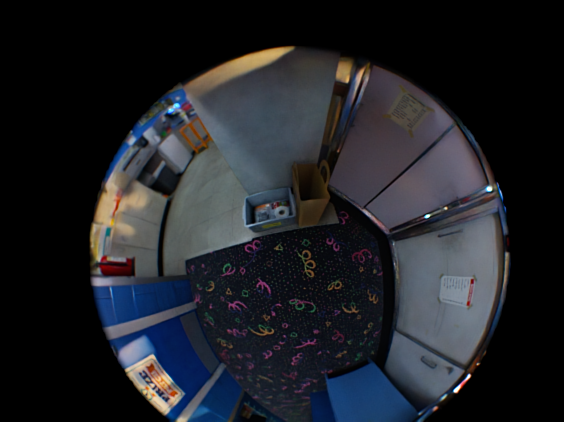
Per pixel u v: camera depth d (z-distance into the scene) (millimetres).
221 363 565
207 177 770
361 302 691
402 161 165
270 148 309
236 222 722
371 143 191
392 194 340
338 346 651
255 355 621
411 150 101
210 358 482
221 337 623
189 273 668
